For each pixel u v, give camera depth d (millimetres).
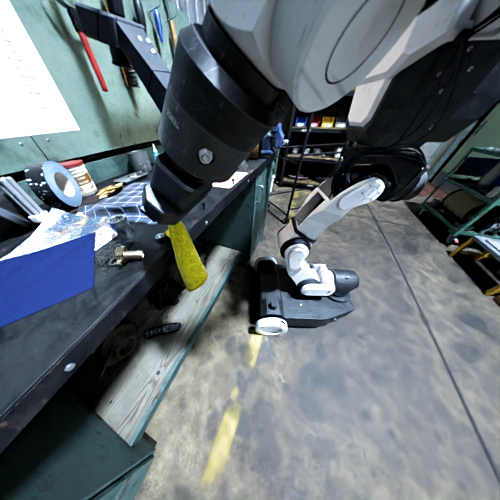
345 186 497
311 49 55
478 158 1487
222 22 70
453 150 2599
